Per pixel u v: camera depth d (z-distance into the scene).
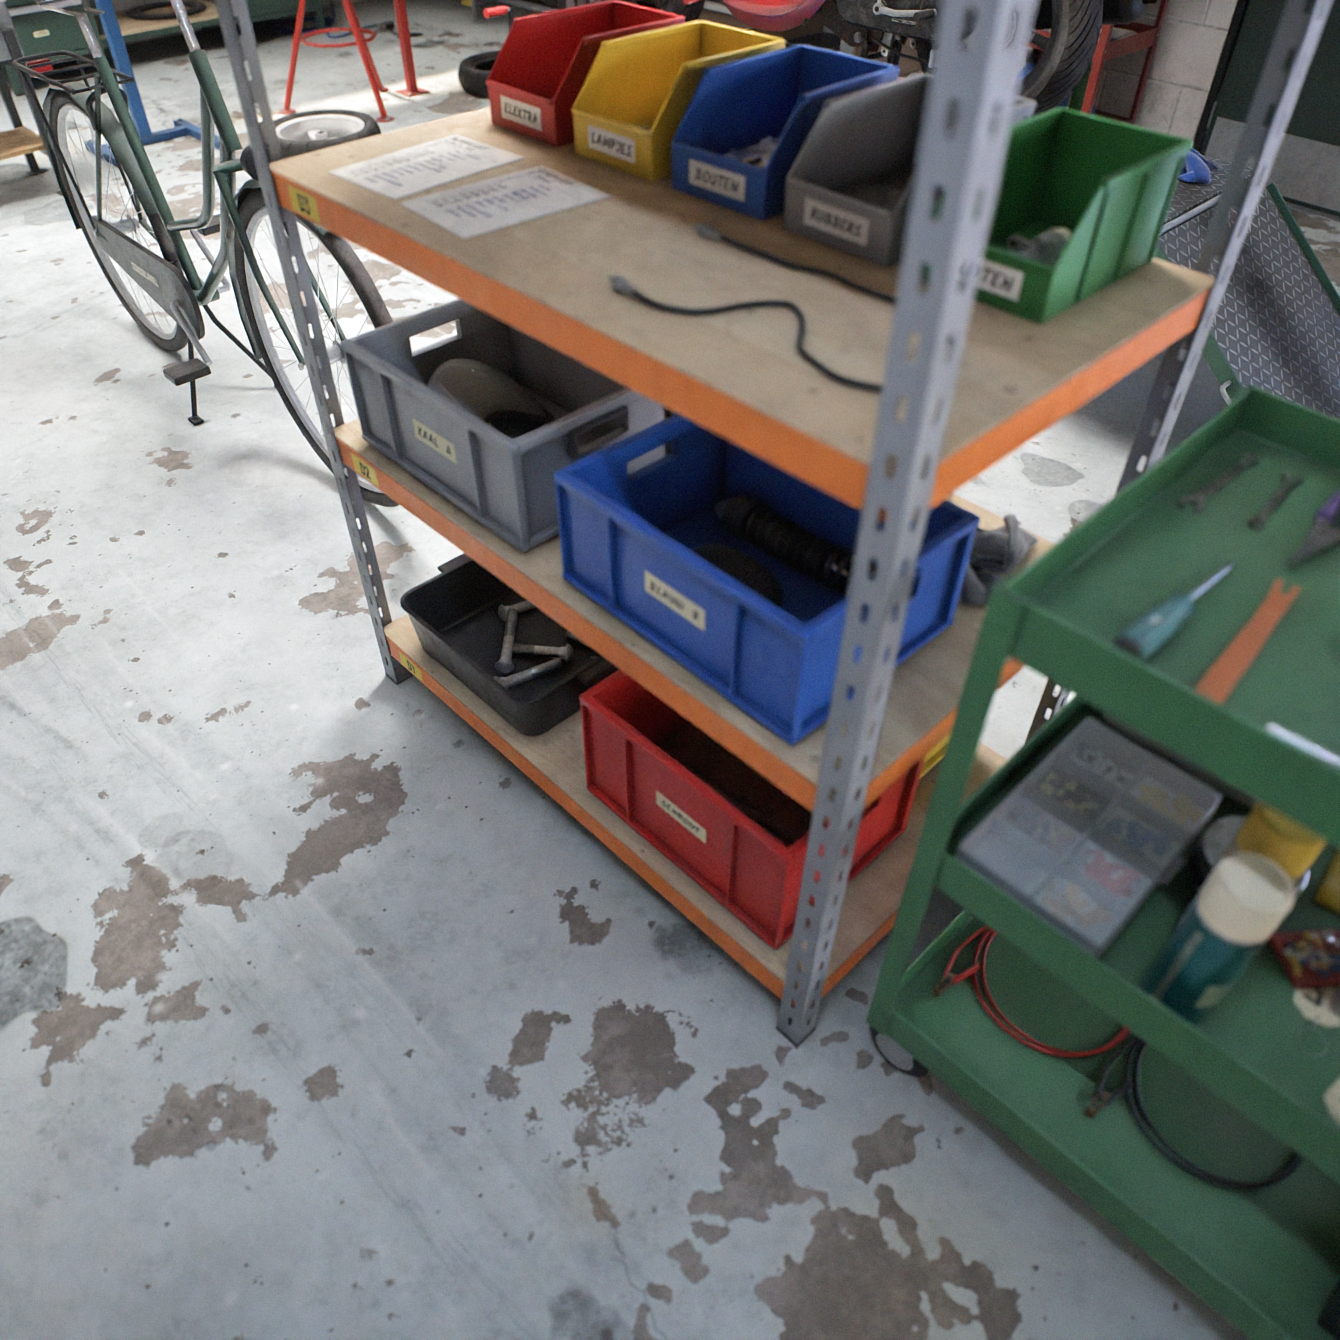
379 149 1.372
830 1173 1.322
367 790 1.778
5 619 2.099
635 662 1.248
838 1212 1.287
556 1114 1.376
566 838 1.707
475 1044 1.447
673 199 1.235
